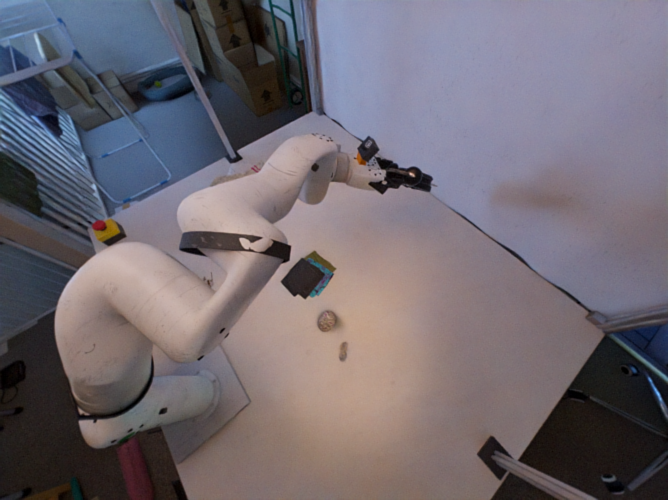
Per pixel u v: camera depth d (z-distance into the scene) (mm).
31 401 1365
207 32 2392
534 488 1125
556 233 703
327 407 656
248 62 2460
